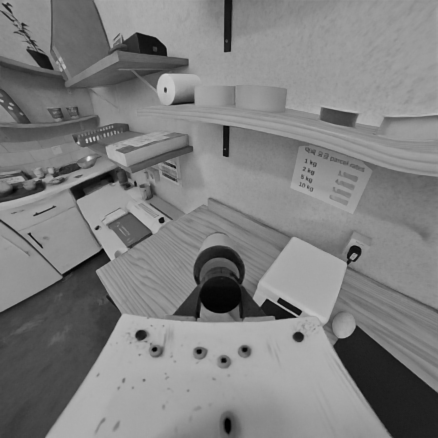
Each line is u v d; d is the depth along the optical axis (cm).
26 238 108.4
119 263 60.9
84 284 142.0
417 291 40.2
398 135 18.5
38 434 78.5
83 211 110.4
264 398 5.3
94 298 132.1
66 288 136.3
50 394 85.9
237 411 5.0
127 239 84.8
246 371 6.3
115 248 84.9
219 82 53.0
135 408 5.1
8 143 114.2
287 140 48.8
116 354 6.7
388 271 42.7
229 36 41.6
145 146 61.9
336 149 19.4
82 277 147.8
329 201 47.9
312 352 6.8
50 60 114.5
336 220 49.1
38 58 103.6
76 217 134.3
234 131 59.5
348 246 45.3
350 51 29.5
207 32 45.7
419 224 34.0
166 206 114.3
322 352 6.7
